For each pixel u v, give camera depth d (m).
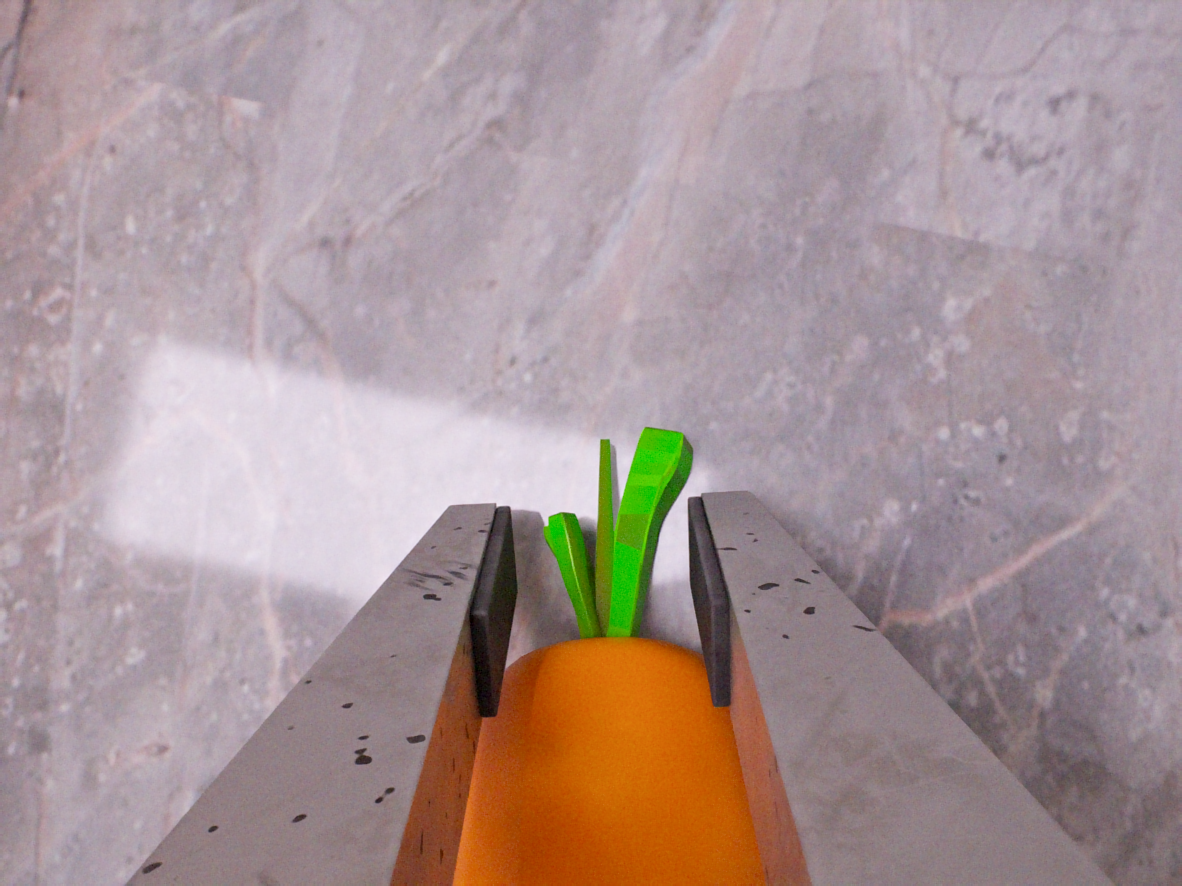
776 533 0.125
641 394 0.156
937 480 0.150
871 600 0.150
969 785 0.076
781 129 0.158
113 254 0.166
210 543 0.160
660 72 0.160
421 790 0.081
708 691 0.124
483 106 0.162
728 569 0.115
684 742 0.117
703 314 0.156
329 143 0.164
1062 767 0.145
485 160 0.162
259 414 0.161
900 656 0.095
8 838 0.158
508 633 0.131
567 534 0.138
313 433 0.160
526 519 0.155
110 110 0.168
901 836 0.071
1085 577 0.147
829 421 0.153
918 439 0.151
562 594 0.154
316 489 0.159
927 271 0.153
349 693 0.094
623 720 0.117
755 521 0.129
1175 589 0.146
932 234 0.154
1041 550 0.148
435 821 0.086
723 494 0.139
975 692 0.147
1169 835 0.143
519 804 0.115
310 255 0.163
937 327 0.152
